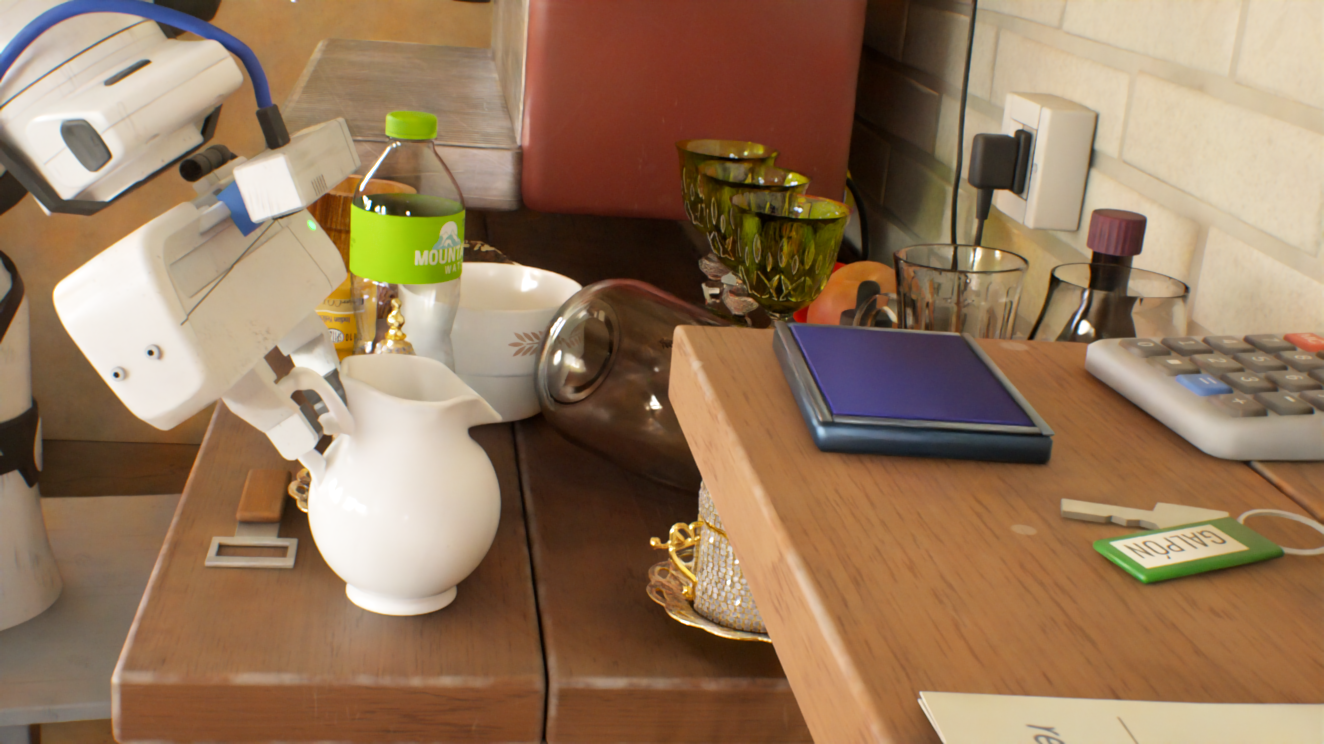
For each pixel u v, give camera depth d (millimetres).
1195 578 436
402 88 1546
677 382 621
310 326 777
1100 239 869
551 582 820
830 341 584
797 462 497
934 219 1375
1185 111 931
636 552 864
